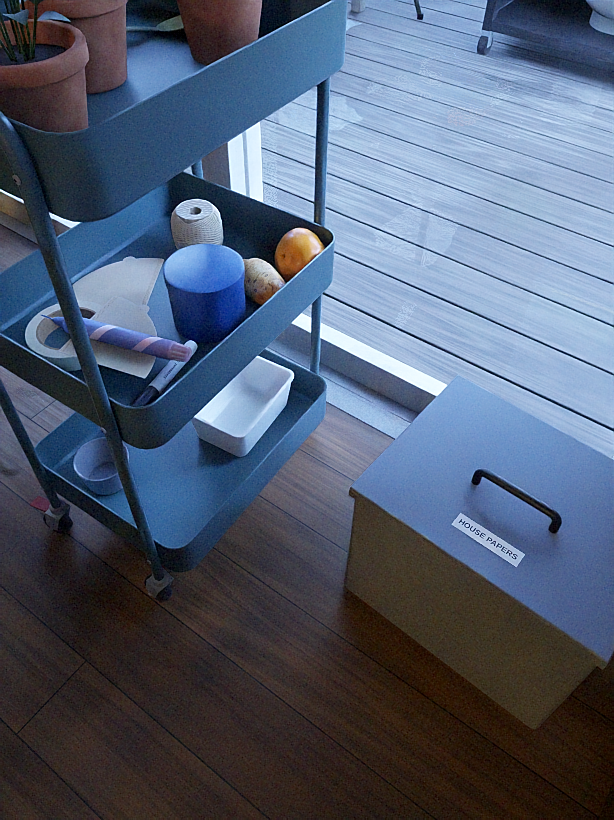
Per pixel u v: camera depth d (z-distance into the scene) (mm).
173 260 831
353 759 905
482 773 896
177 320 849
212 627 1024
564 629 736
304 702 953
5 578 1072
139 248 988
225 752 908
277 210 937
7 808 861
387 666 988
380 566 940
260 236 991
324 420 1300
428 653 1002
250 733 925
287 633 1019
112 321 844
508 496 850
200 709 945
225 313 829
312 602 1053
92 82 654
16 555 1099
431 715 944
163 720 934
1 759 899
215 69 552
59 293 571
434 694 963
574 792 883
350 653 1000
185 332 854
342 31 686
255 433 1087
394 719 940
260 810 864
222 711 943
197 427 1092
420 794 879
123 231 981
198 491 1058
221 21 669
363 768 898
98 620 1028
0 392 851
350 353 1314
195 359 837
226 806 866
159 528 1012
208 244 855
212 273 815
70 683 965
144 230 1016
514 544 805
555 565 787
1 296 848
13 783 880
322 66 682
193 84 538
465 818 861
